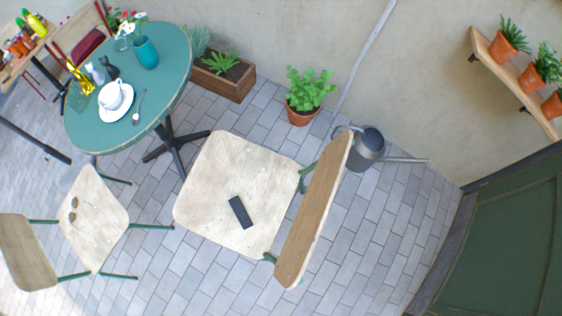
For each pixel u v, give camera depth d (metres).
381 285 1.125
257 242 0.774
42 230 1.048
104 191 0.791
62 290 0.913
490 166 0.988
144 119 0.618
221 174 0.851
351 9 0.804
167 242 1.163
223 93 1.426
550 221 0.430
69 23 0.699
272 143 1.399
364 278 1.143
